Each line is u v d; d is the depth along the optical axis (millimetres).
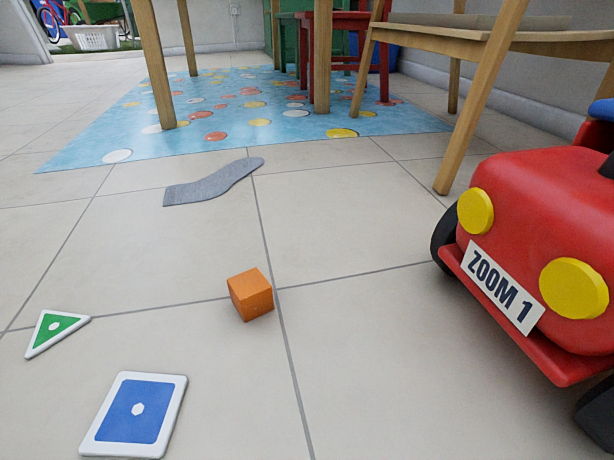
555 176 221
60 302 374
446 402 279
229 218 530
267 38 2469
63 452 243
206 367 310
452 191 608
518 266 235
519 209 227
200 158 738
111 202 578
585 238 184
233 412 273
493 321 354
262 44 2847
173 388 284
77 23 5008
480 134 896
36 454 242
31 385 287
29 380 291
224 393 288
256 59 2258
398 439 254
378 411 274
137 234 494
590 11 794
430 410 273
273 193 598
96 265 432
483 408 272
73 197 596
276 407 278
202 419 267
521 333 243
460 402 278
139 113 1094
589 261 182
